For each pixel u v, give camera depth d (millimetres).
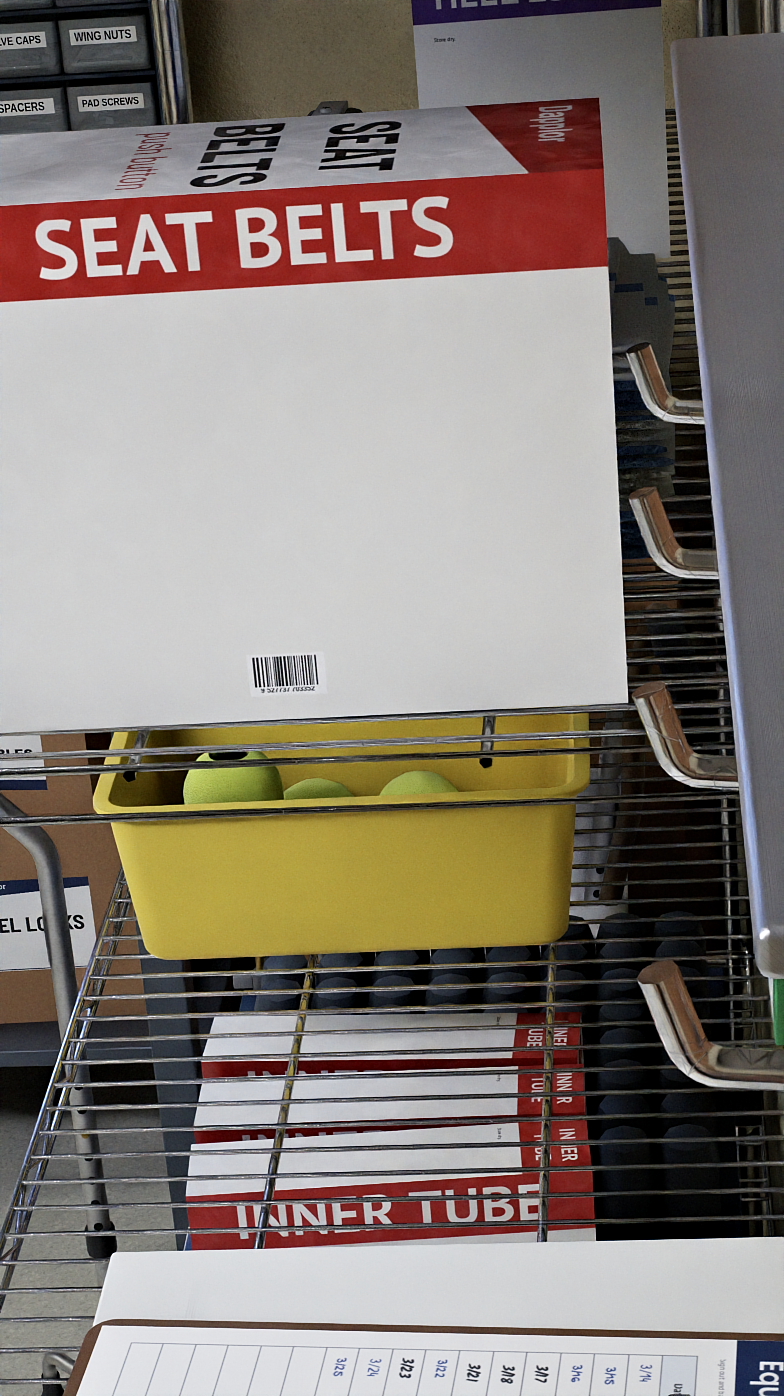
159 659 1270
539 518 1234
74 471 1235
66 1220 3157
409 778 1948
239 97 3168
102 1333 1152
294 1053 1749
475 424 1217
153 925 1848
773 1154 2444
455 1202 1833
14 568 1255
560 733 1246
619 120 1872
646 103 1867
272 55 3146
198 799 1843
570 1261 1179
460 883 1821
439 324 1200
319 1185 1830
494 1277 1173
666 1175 2163
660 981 519
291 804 1790
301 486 1233
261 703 1276
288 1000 2400
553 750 1235
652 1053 2358
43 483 1238
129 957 1878
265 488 1234
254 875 1824
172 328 1206
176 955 1859
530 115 1265
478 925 1837
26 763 3018
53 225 1190
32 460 1234
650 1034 2347
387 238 1186
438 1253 1191
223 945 1853
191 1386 1116
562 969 2421
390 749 1990
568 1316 1145
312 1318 1157
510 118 1263
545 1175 1617
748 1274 1162
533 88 1863
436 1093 1919
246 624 1261
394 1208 1835
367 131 1261
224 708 1278
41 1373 2911
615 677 1263
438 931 1840
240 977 2562
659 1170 2176
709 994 2506
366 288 1195
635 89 1863
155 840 1814
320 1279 1180
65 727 1286
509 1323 1144
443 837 1804
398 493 1232
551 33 1848
